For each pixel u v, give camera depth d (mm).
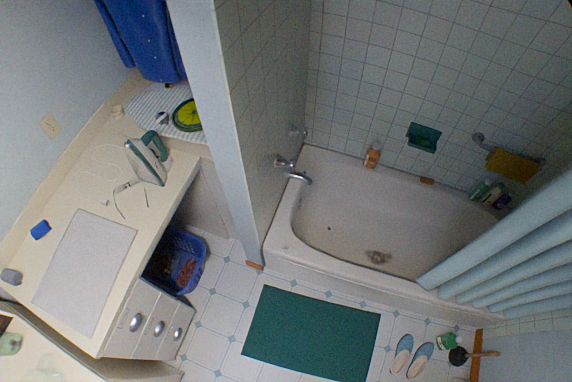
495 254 889
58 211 1093
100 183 1161
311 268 1554
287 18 871
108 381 759
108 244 1009
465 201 1623
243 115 784
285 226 1582
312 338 1620
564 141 1054
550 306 921
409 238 1849
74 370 755
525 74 917
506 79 976
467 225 1742
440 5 871
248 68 716
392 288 1383
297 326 1662
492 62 951
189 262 1819
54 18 878
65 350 813
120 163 1212
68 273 945
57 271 949
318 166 1799
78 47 1040
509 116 1106
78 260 974
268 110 983
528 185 1366
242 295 1780
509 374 1125
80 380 740
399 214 1927
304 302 1730
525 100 1003
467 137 1328
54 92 1008
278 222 1595
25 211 1003
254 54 722
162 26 1021
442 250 1788
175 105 1278
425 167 1642
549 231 625
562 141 1059
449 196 1652
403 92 1291
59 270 951
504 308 1112
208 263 1894
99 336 834
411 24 992
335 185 1944
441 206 1746
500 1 762
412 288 1371
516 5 750
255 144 958
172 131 1193
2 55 756
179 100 1295
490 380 1235
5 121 836
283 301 1740
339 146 1788
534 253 697
